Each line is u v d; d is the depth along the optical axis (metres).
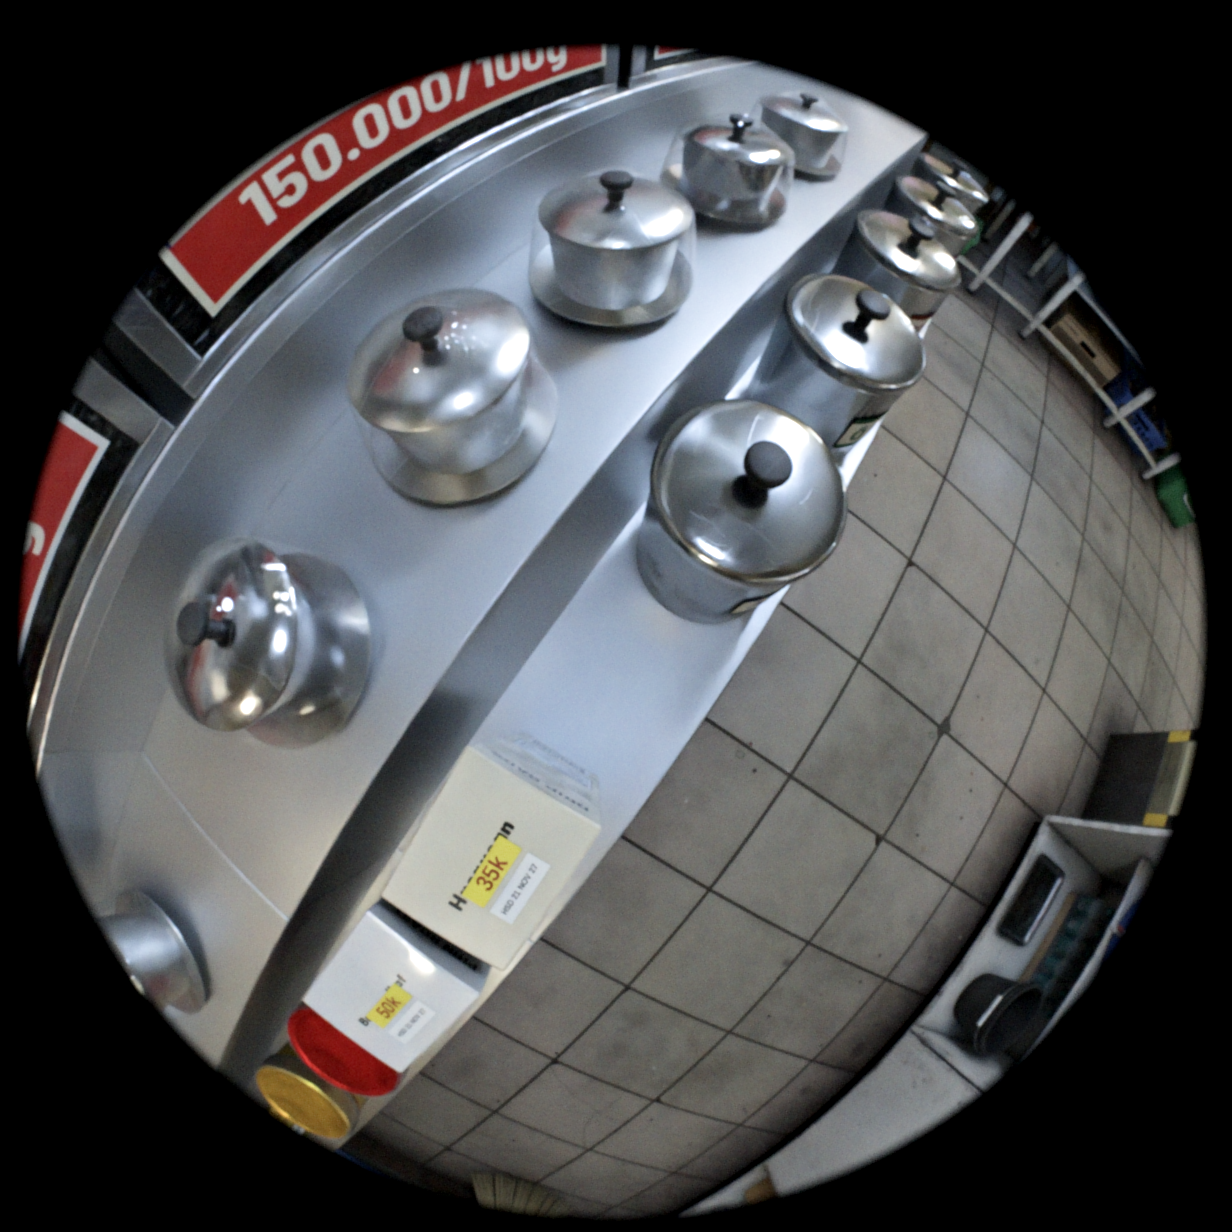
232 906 0.203
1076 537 1.234
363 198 0.150
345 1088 0.212
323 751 0.219
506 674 0.366
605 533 0.366
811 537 0.278
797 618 1.159
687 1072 0.988
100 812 0.182
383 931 0.203
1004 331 1.355
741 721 1.123
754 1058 0.995
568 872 0.211
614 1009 1.016
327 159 0.111
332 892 0.266
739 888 1.069
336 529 0.234
